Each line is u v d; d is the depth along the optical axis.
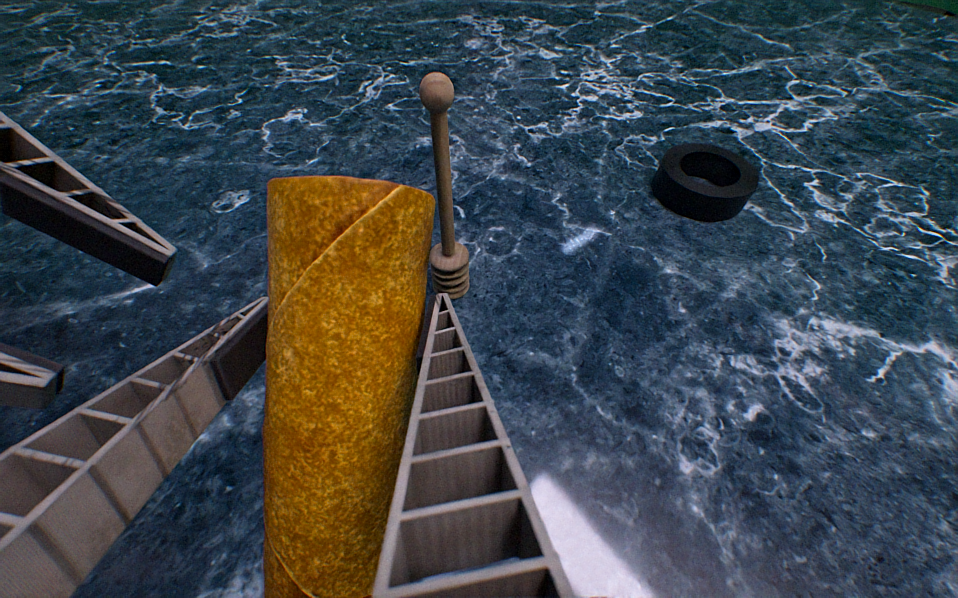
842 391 0.188
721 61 0.398
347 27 0.443
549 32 0.438
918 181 0.284
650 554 0.148
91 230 0.091
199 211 0.260
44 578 0.056
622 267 0.233
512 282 0.226
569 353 0.199
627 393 0.186
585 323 0.210
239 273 0.228
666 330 0.207
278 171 0.286
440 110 0.141
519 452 0.170
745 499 0.160
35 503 0.069
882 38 0.435
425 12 0.471
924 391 0.188
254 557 0.147
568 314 0.213
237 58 0.395
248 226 0.252
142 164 0.290
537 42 0.422
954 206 0.268
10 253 0.237
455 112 0.336
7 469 0.065
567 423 0.178
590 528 0.153
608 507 0.158
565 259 0.237
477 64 0.390
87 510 0.062
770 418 0.180
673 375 0.192
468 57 0.399
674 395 0.186
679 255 0.239
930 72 0.386
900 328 0.209
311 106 0.340
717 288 0.224
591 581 0.143
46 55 0.396
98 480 0.064
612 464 0.167
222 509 0.156
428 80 0.135
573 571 0.145
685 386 0.189
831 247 0.244
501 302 0.217
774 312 0.215
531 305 0.216
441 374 0.091
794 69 0.388
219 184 0.277
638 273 0.230
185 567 0.145
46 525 0.056
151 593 0.140
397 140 0.310
